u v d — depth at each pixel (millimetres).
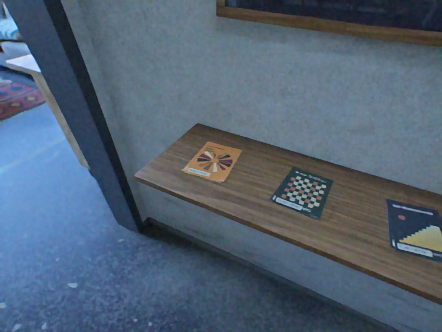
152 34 691
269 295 1275
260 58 604
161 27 665
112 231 1518
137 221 1436
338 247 509
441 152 567
